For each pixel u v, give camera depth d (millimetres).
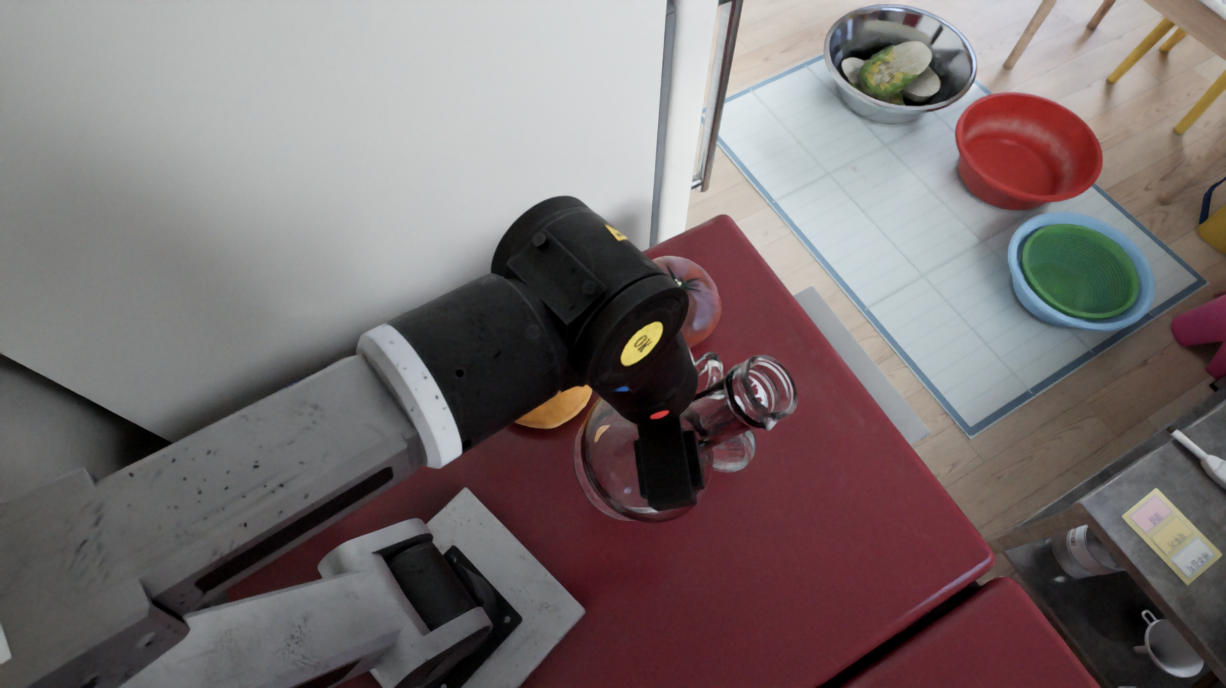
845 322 1827
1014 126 2065
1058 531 1240
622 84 672
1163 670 1265
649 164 804
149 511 205
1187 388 1737
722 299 735
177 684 287
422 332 241
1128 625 1395
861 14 2165
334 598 386
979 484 1628
